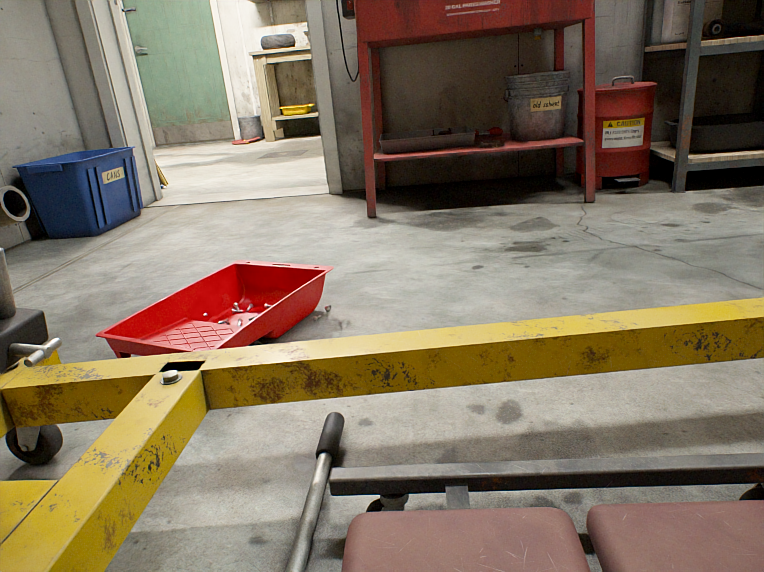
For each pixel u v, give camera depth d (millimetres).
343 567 478
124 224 2365
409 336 736
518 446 759
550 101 2003
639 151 2073
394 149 2106
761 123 1930
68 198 2131
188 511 701
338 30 2316
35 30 2312
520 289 1281
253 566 611
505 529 489
